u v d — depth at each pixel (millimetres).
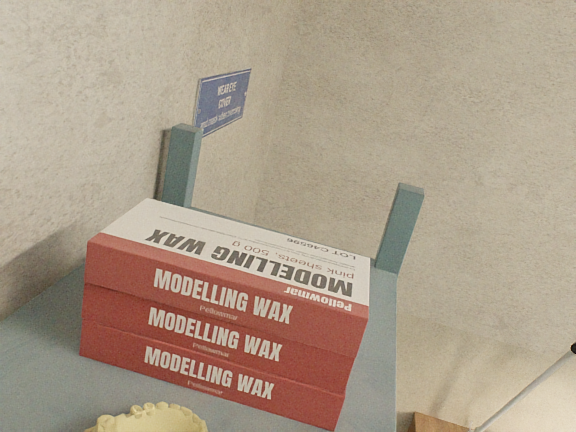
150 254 340
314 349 340
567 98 1153
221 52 760
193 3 612
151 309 350
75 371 356
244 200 1216
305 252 395
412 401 1470
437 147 1238
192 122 718
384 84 1216
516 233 1267
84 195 487
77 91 429
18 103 363
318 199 1334
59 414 320
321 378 347
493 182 1240
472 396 1429
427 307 1371
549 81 1149
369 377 423
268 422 352
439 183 1264
